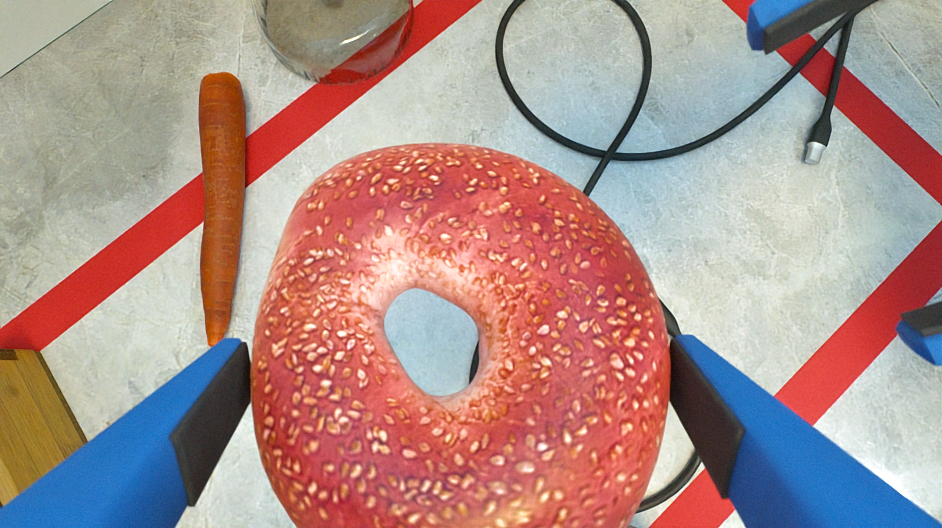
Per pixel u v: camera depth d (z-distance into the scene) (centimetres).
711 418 9.0
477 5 37.4
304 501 9.0
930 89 36.6
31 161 34.6
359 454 9.0
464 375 32.3
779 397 32.3
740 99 36.2
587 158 35.2
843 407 32.2
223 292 31.5
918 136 35.8
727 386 9.1
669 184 34.9
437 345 32.6
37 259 33.3
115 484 7.0
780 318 33.2
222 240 31.7
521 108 35.3
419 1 37.4
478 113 35.7
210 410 9.0
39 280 33.0
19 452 26.4
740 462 8.3
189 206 34.1
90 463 7.3
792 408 32.1
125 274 33.2
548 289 10.2
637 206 34.6
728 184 35.0
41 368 31.4
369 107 35.7
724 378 9.3
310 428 9.2
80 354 32.2
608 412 9.2
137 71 36.0
